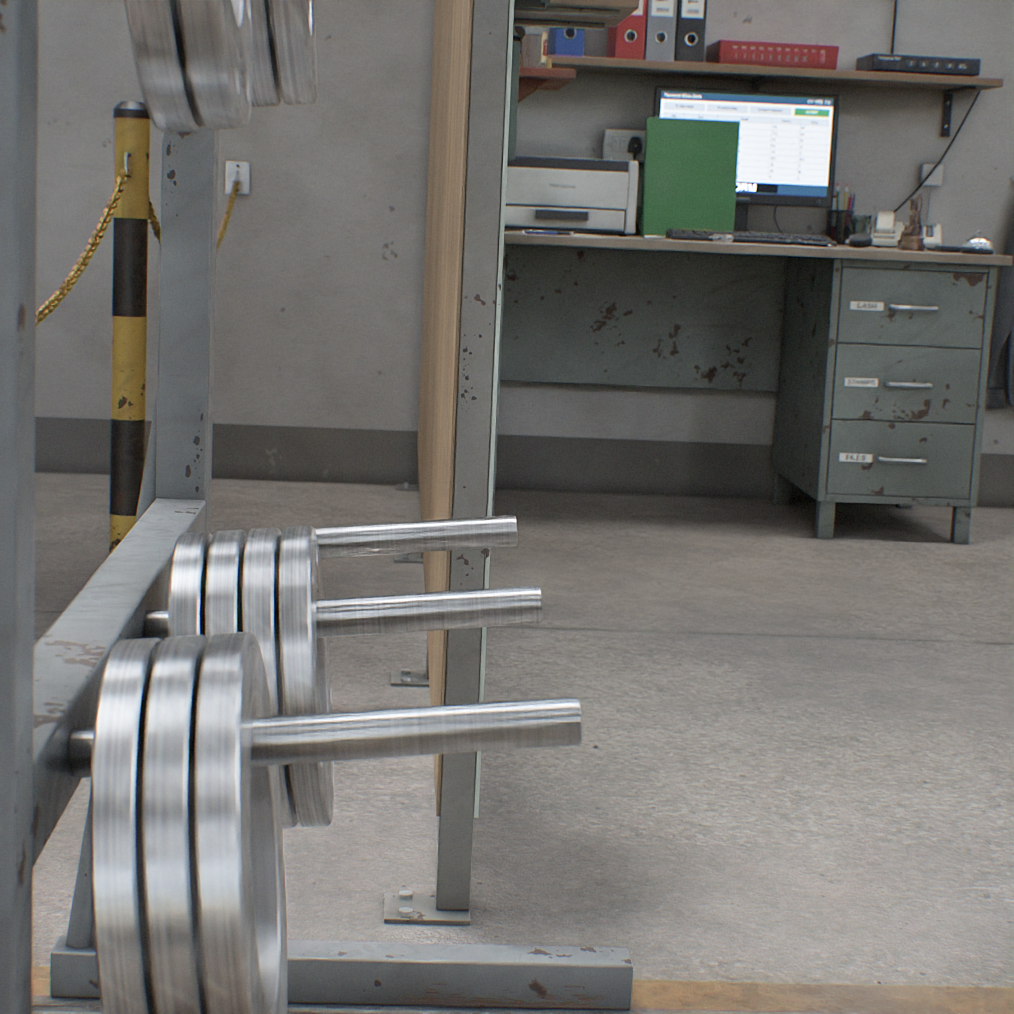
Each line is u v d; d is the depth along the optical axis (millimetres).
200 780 1034
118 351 3369
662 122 5150
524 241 4825
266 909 1230
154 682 1081
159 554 1611
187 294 1874
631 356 5528
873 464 4993
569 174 5116
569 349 5516
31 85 945
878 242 5308
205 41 993
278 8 1314
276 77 1395
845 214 5457
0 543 950
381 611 1461
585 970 2006
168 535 1700
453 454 2175
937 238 5309
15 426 942
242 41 1100
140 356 3380
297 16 1318
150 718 1058
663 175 5172
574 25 2514
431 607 1463
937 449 4995
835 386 4955
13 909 981
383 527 1793
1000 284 5579
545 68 4227
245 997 1025
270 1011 1138
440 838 2246
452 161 2598
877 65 5263
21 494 959
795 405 5318
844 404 4964
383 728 1133
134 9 978
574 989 2009
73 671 1212
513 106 2870
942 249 5046
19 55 915
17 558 955
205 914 1016
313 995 1995
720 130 5158
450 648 2210
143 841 1022
